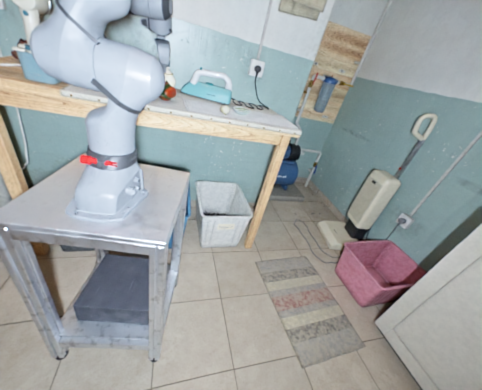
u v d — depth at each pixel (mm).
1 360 841
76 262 1208
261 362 1021
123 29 1105
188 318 1103
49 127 1269
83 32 435
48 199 586
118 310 835
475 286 885
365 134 1971
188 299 1183
